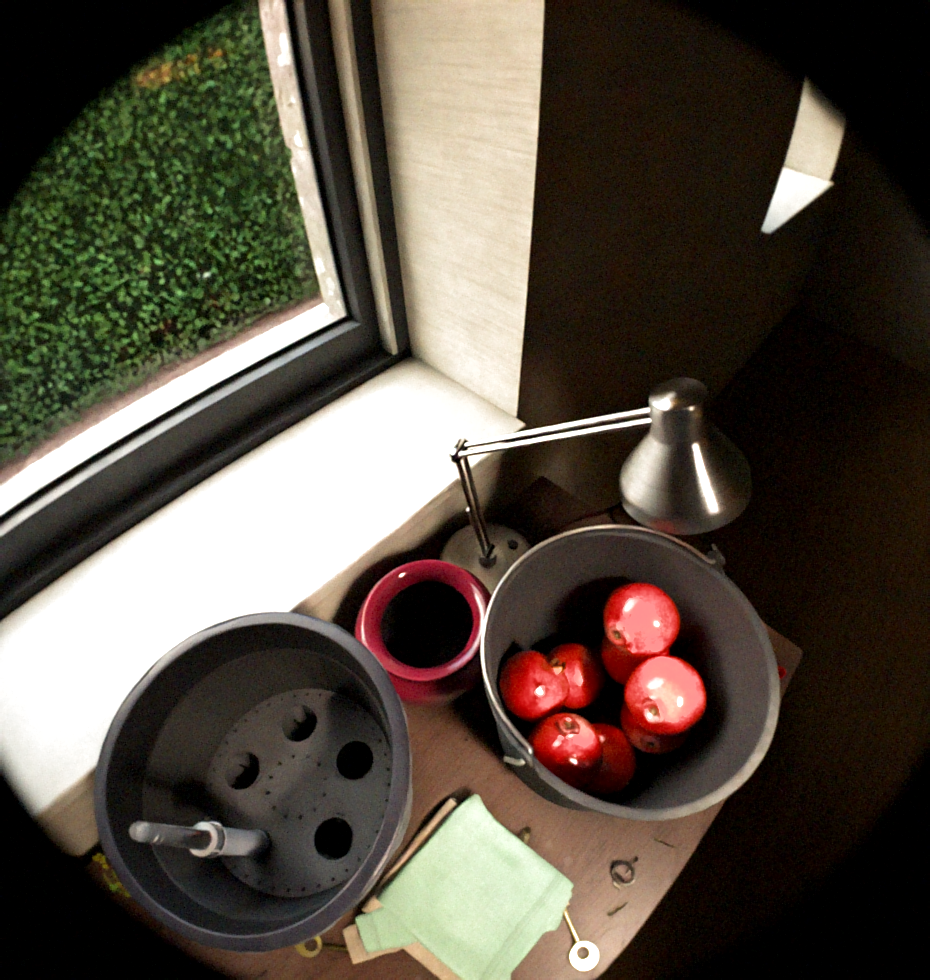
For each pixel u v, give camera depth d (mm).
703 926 987
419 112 572
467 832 544
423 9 467
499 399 818
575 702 606
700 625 548
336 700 569
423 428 798
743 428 2090
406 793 374
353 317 861
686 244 953
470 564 795
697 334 1389
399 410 829
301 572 627
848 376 2334
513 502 903
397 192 693
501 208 580
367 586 755
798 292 2636
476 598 616
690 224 912
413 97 562
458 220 643
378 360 897
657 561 548
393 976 464
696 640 562
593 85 497
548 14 394
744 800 1175
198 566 637
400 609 720
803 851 1068
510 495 989
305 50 531
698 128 723
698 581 522
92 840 563
